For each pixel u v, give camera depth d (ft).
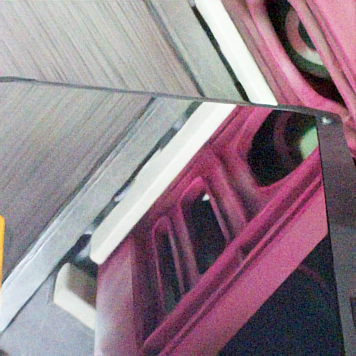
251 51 1.341
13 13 1.345
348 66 0.795
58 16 1.353
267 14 1.237
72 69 1.374
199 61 1.402
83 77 1.379
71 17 1.356
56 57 1.367
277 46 1.266
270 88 1.359
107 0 1.355
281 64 1.269
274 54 1.268
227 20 1.243
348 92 0.892
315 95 1.222
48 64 1.368
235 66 1.324
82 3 1.352
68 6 1.351
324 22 0.807
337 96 1.369
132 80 1.388
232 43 1.251
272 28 1.255
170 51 1.384
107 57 1.376
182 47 1.395
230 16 1.326
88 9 1.356
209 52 1.401
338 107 1.094
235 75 1.395
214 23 1.265
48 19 1.353
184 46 1.396
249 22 1.283
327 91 1.373
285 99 1.318
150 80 1.391
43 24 1.353
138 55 1.380
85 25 1.361
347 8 0.778
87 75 1.379
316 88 1.370
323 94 1.373
